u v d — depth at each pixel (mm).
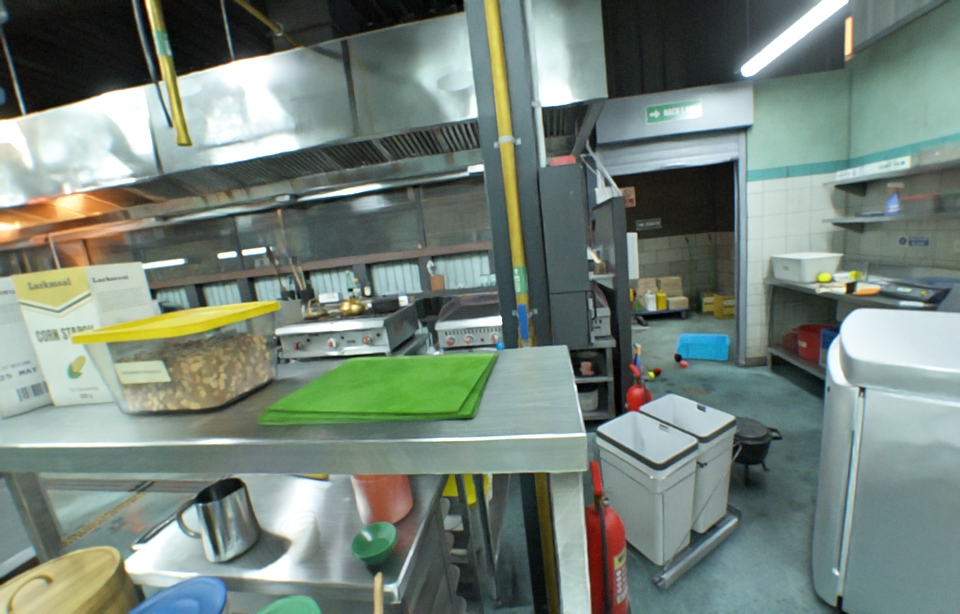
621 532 1097
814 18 1862
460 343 2555
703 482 1484
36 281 378
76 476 2660
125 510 2202
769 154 2954
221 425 311
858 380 1056
